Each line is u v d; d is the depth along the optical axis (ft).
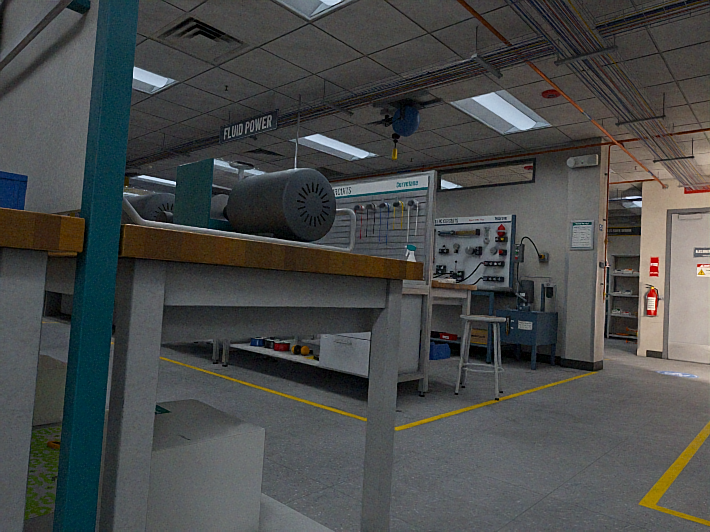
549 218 19.821
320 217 3.503
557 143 19.462
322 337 11.787
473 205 22.169
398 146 21.184
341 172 26.851
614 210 33.270
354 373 11.100
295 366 15.226
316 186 3.471
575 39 10.464
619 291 34.003
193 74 14.909
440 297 13.408
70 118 2.518
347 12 11.011
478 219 20.845
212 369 13.910
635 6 10.176
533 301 19.232
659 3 9.024
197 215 3.906
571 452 8.364
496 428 9.576
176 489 3.156
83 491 2.099
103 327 2.151
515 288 20.553
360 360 10.930
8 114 3.399
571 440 9.071
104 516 2.355
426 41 12.083
